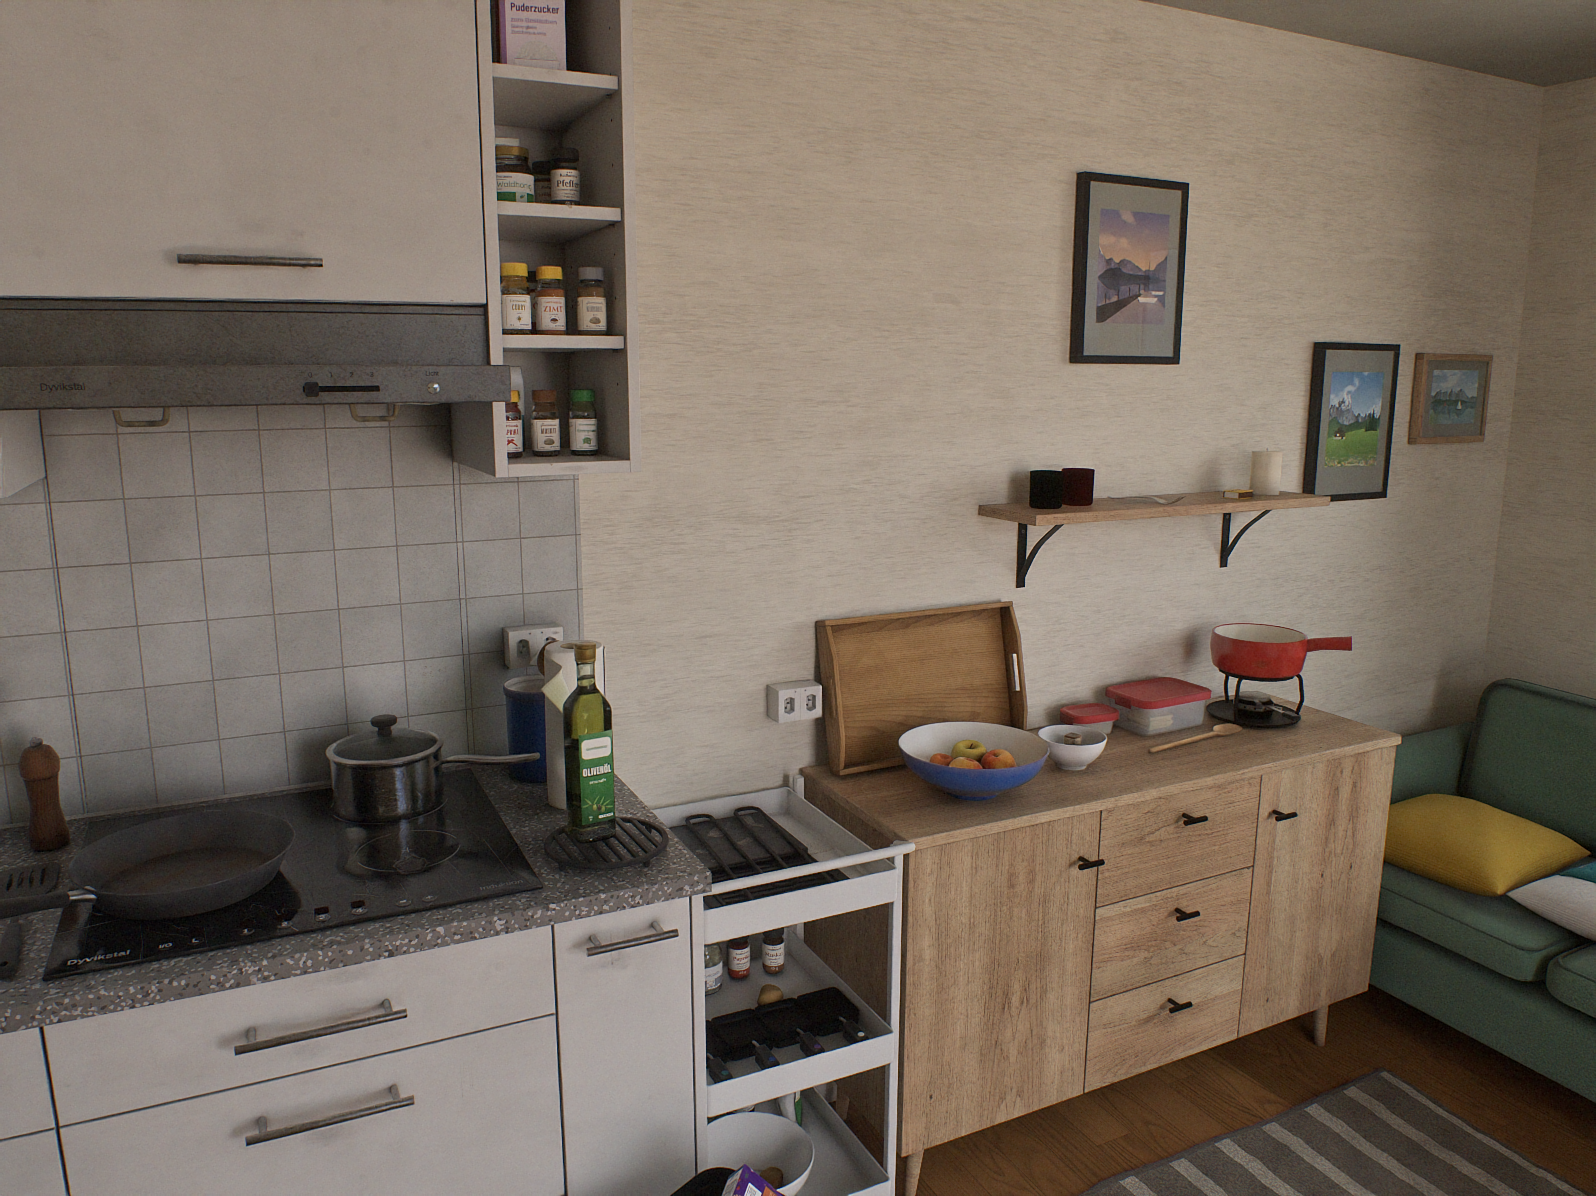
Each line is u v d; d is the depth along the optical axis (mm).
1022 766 2074
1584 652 3094
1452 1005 2544
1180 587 2752
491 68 1532
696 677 2221
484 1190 1559
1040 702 2617
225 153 1410
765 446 2202
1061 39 2343
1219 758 2401
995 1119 2201
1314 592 2971
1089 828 2178
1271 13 2482
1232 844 2369
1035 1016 2201
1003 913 2118
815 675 2339
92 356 1401
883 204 2226
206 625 1811
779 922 1848
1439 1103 2489
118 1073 1322
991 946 2119
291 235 1460
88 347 1397
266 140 1428
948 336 2343
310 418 1828
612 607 2120
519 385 1859
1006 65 2295
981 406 2408
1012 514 2339
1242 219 2644
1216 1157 2329
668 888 1572
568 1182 1615
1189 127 2530
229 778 1865
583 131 1794
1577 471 3072
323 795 1863
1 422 1382
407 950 1423
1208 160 2569
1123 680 2720
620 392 1729
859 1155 2159
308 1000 1408
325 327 1515
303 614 1874
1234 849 2374
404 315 1557
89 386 1279
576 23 1784
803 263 2173
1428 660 3239
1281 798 2414
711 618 2213
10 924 1386
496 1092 1542
